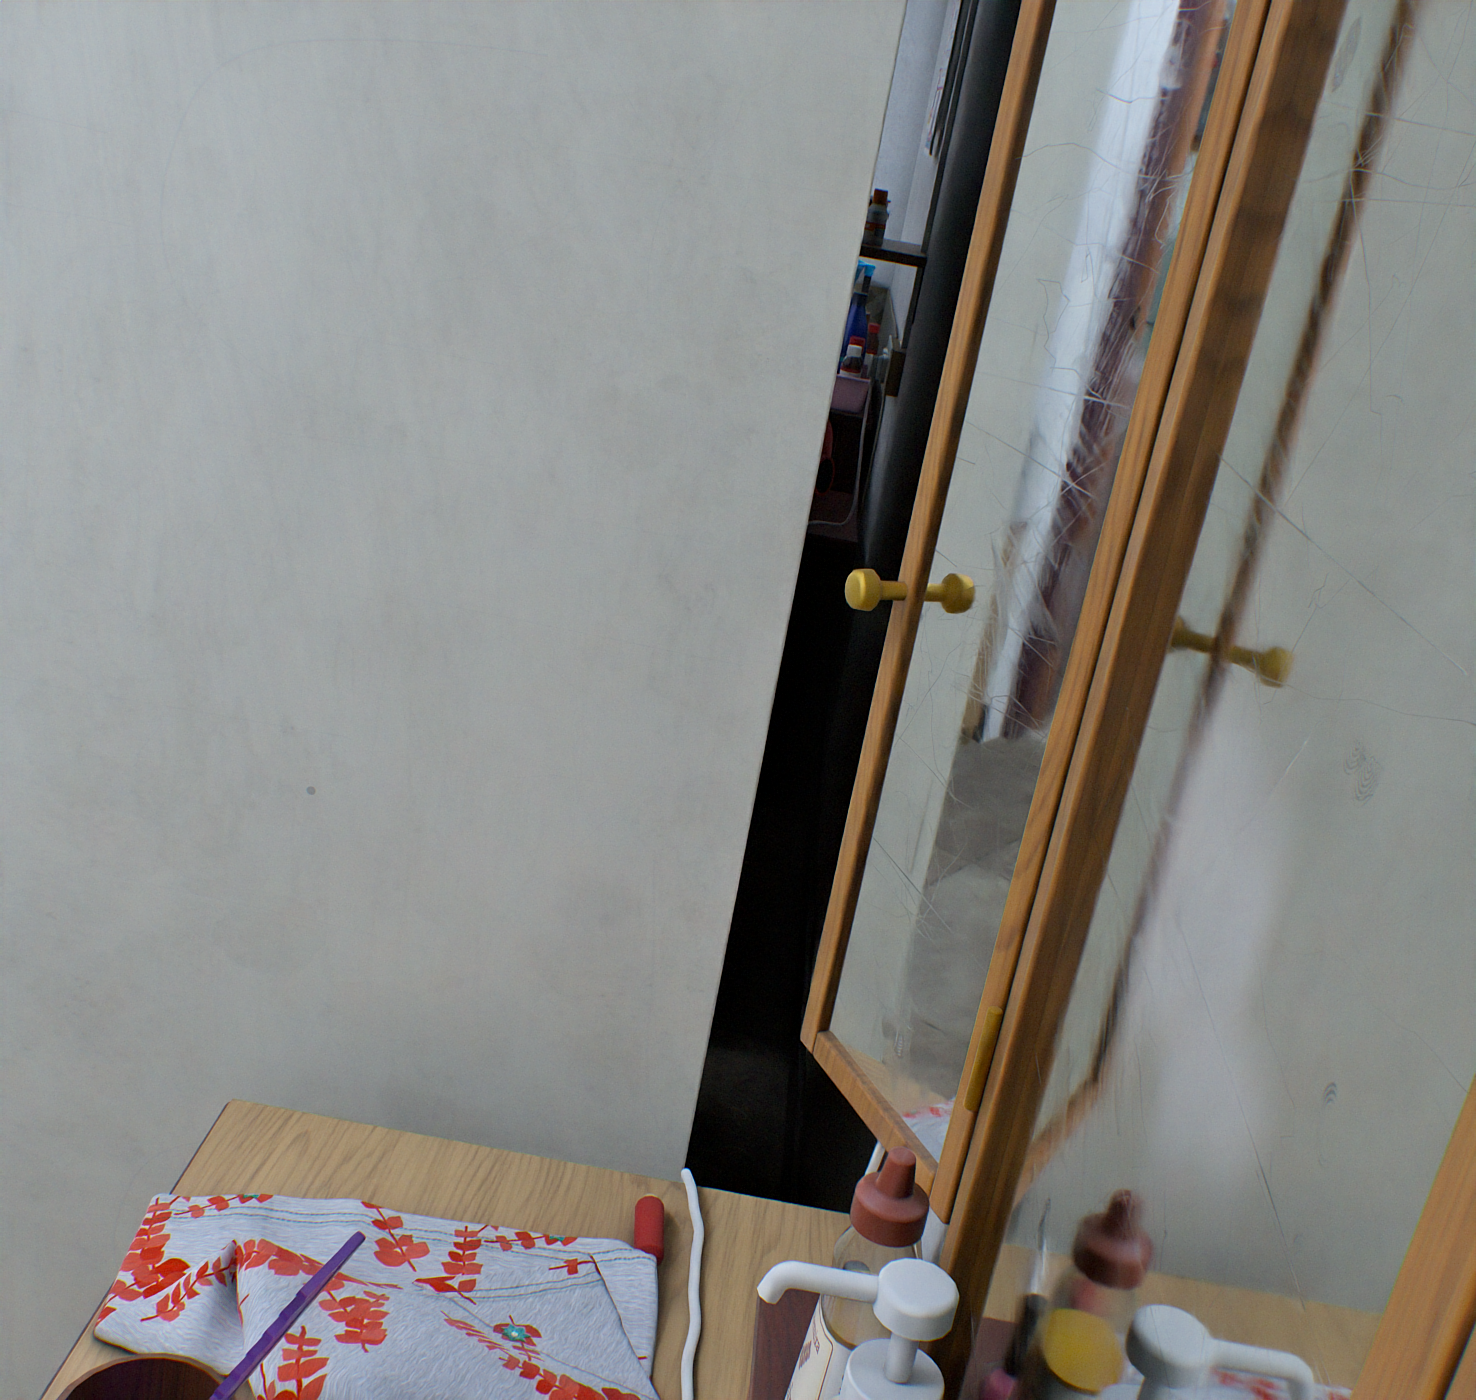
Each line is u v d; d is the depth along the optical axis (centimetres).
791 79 83.5
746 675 94.7
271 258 88.3
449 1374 75.4
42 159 87.2
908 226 397.8
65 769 99.5
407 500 92.4
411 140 85.7
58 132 86.7
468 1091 105.6
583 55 83.8
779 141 84.6
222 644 96.1
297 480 92.4
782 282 87.0
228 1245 81.2
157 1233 85.8
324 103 85.4
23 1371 115.9
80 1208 110.7
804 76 83.5
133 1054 106.2
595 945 101.4
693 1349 84.6
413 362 89.7
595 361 89.1
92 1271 112.5
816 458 90.1
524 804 98.4
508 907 100.8
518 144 85.5
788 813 334.7
